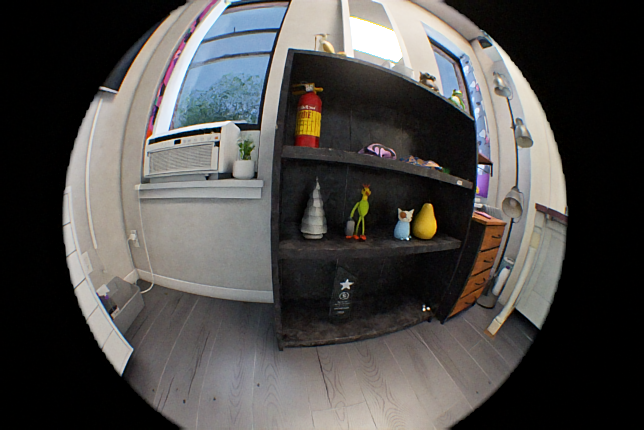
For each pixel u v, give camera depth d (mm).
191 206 680
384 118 644
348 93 560
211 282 790
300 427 211
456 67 858
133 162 542
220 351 480
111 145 375
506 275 649
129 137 487
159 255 703
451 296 635
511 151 716
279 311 494
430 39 666
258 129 788
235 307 773
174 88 535
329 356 547
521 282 319
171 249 709
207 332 557
